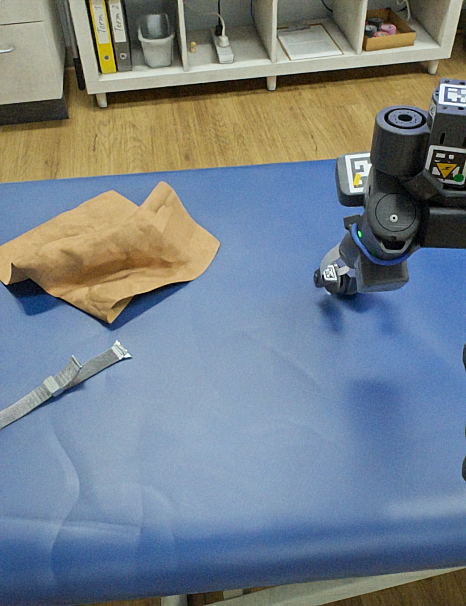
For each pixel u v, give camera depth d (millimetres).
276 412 675
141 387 704
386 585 1017
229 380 706
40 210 941
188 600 1185
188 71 2447
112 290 780
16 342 757
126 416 677
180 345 745
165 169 2204
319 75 2670
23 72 2246
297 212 920
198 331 760
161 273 832
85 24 2257
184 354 735
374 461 632
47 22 2228
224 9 2697
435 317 766
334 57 2497
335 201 937
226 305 789
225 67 2462
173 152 2279
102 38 2358
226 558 584
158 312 784
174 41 2647
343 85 2601
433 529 592
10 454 649
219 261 847
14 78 2256
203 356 732
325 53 2517
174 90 2612
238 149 2281
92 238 781
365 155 599
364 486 614
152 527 592
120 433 663
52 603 590
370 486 614
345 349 733
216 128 2389
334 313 774
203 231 868
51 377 702
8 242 877
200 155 2260
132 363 728
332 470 627
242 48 2580
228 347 741
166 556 582
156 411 680
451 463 629
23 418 679
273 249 862
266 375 709
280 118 2427
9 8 2087
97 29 2331
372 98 2517
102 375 717
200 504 606
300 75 2675
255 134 2350
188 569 583
